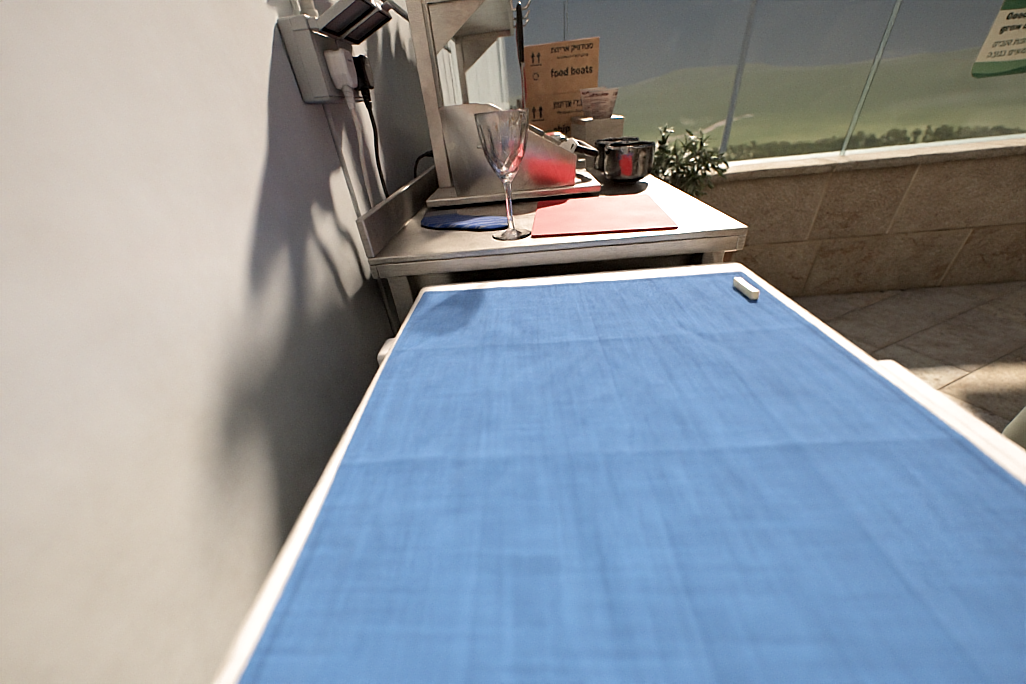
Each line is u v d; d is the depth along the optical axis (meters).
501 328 0.447
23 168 0.230
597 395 0.331
